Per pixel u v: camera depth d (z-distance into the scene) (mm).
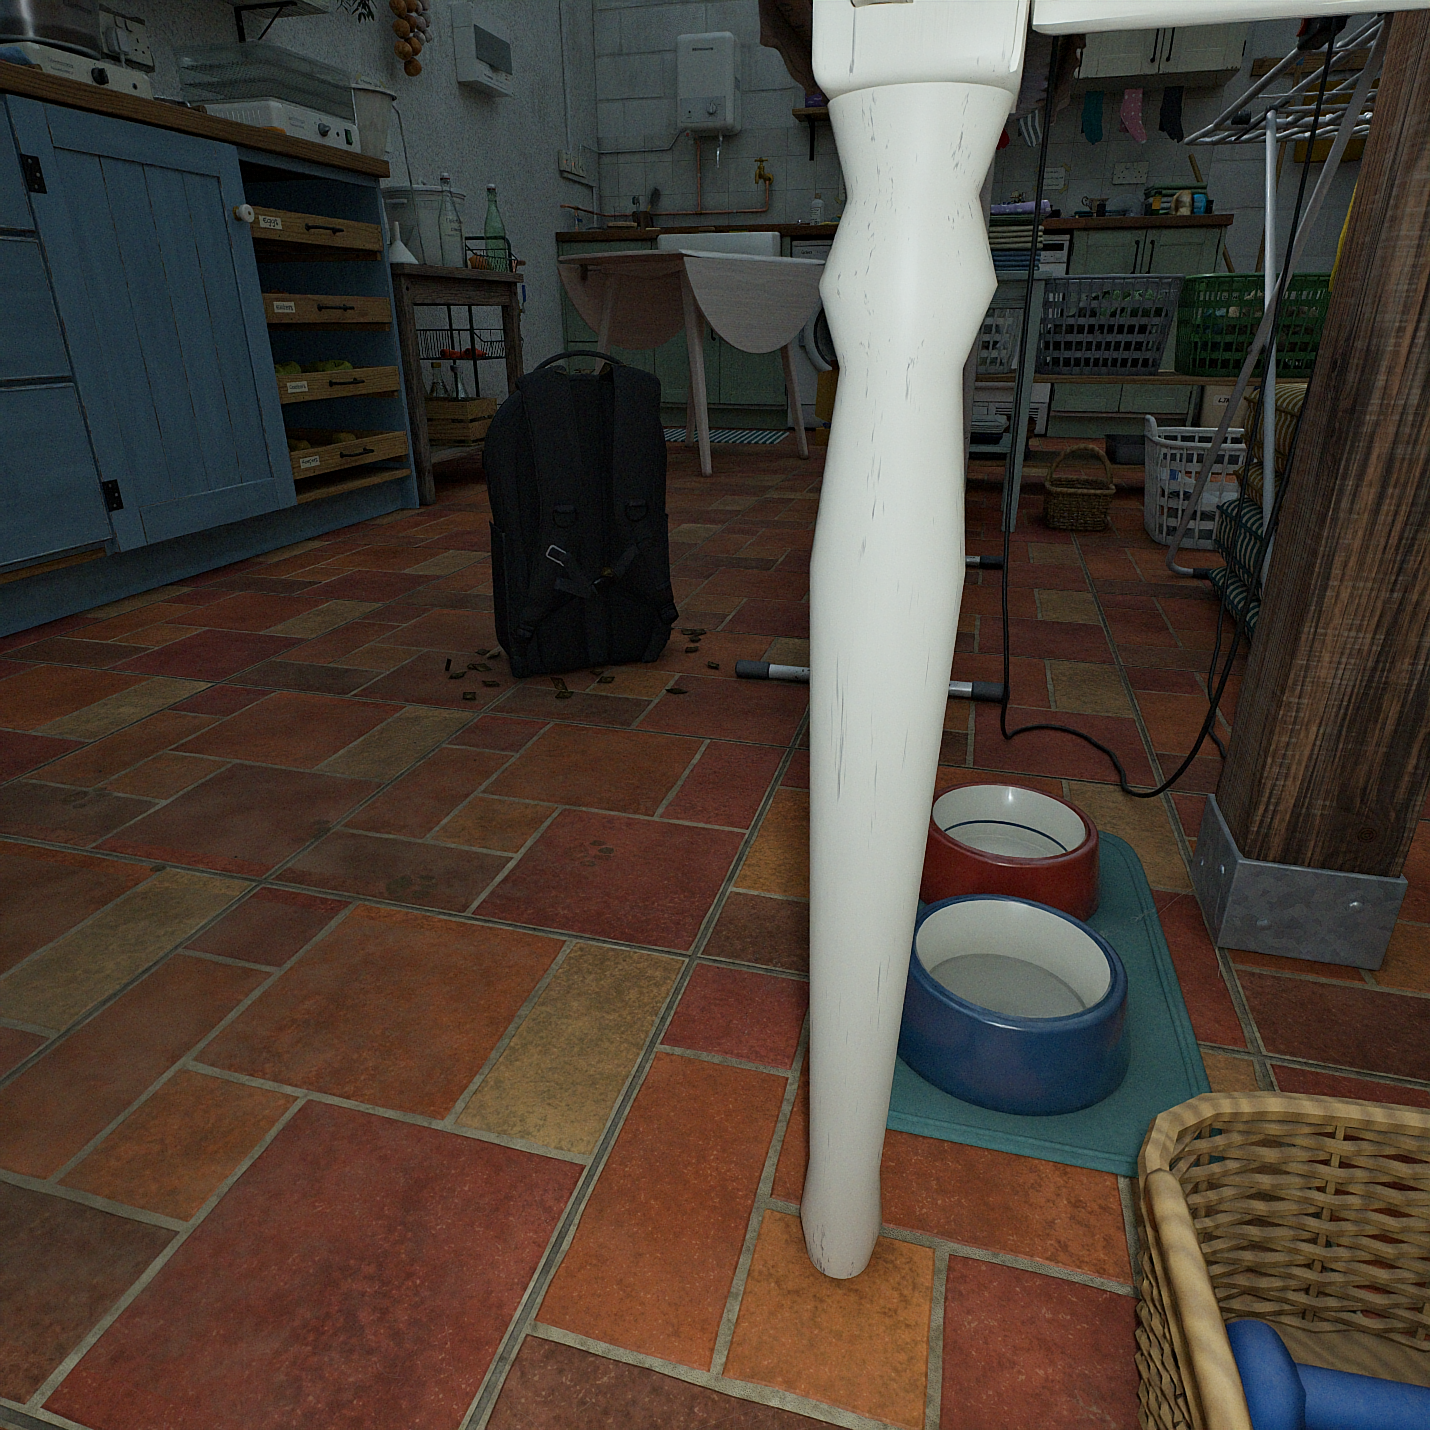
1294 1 302
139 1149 633
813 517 2631
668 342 4657
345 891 918
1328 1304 506
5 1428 475
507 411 1311
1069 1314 527
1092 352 2729
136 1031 737
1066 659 1538
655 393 1329
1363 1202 486
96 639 1641
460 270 2812
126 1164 621
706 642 1619
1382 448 664
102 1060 709
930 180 325
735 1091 679
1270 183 1588
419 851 986
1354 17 3971
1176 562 2140
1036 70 1551
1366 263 666
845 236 343
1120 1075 677
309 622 1730
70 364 1662
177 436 1898
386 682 1444
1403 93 633
